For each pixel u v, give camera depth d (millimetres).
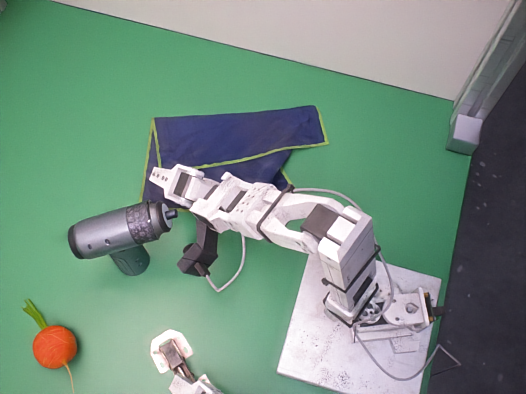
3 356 773
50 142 880
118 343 777
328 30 835
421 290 700
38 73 922
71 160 870
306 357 752
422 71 856
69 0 954
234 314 789
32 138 883
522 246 1623
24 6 966
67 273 811
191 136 875
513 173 1698
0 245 826
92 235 683
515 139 1735
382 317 705
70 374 733
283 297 796
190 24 917
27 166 867
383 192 847
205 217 688
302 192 848
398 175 856
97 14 959
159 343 775
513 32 679
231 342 776
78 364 769
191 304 794
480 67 762
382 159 865
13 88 913
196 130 875
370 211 837
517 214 1655
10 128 889
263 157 861
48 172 863
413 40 802
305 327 766
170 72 920
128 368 766
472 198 1673
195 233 829
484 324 1551
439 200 842
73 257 818
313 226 559
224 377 761
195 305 794
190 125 875
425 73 858
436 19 754
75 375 764
